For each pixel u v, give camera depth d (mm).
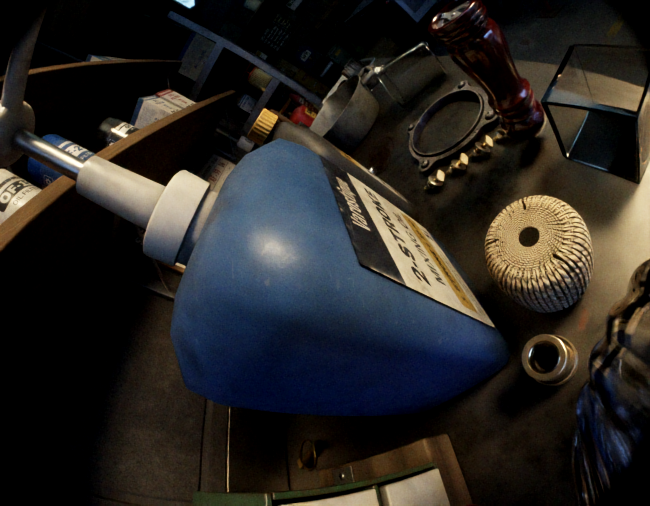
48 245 166
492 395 165
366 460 186
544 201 131
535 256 126
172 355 359
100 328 304
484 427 157
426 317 104
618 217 129
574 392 116
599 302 126
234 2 3514
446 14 151
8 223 110
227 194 112
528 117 184
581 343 127
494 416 155
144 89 674
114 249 362
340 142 569
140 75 592
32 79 214
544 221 127
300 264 77
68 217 191
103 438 203
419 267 135
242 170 133
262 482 273
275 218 85
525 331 167
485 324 146
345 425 273
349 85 628
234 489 244
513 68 156
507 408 150
